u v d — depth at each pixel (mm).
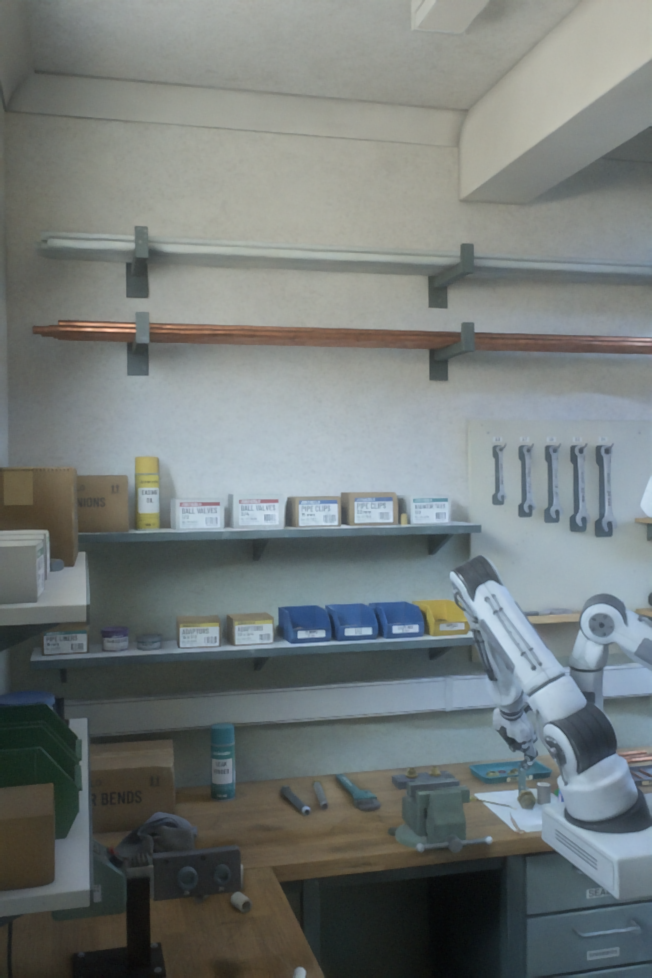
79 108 2653
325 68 2563
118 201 2694
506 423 2953
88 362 2675
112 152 2689
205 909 1959
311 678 2835
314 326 2834
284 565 2814
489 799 2601
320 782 2703
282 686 2803
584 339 2896
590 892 2404
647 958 2444
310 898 2229
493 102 2682
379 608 2753
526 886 2362
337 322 2851
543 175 2697
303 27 2329
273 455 2805
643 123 2305
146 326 2472
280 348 2809
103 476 2511
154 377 2720
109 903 1685
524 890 2372
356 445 2866
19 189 2628
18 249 2628
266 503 2636
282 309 2810
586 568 3021
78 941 1829
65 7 2218
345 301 2857
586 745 1937
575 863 1961
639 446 3066
